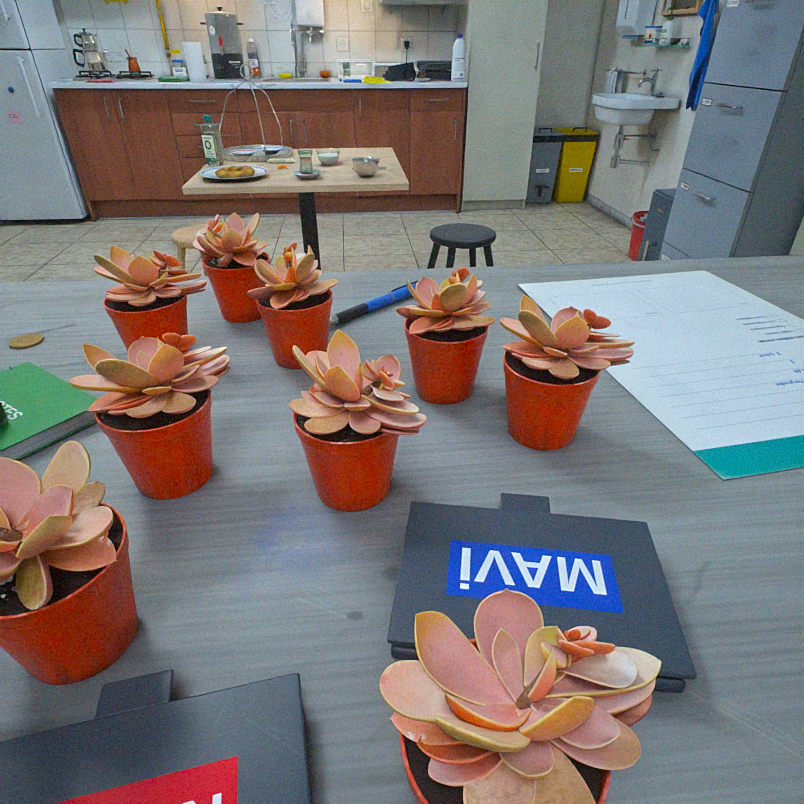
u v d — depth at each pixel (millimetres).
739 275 581
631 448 335
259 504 294
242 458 327
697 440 341
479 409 371
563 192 4706
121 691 197
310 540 273
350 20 4190
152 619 236
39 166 3928
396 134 4109
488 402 378
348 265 3430
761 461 324
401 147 4159
